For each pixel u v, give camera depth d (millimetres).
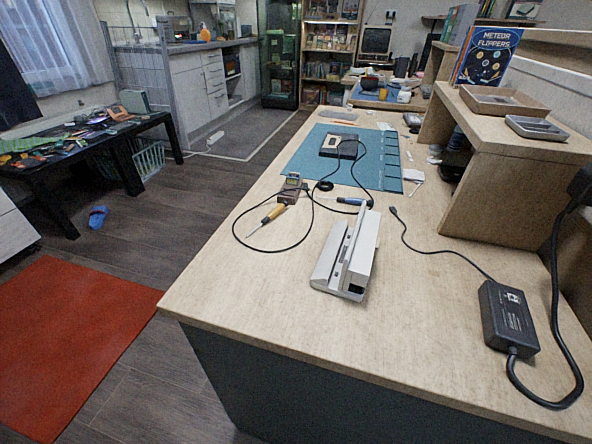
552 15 2634
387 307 348
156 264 1370
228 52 3135
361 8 2822
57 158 1353
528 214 399
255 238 451
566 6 2566
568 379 278
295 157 711
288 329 320
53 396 877
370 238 370
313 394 410
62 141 1501
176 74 2172
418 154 750
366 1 3007
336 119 995
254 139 2796
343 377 337
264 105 3736
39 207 1751
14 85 1561
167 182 2044
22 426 804
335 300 355
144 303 1175
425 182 620
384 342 310
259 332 317
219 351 413
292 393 436
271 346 314
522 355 291
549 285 381
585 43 421
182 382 929
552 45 523
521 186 377
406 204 544
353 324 327
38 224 1609
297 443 680
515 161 360
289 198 524
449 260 418
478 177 388
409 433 396
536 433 284
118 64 2195
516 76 619
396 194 574
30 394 879
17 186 1609
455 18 974
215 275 385
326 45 3198
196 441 799
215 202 1837
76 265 1339
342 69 3417
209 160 2370
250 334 315
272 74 3784
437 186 606
